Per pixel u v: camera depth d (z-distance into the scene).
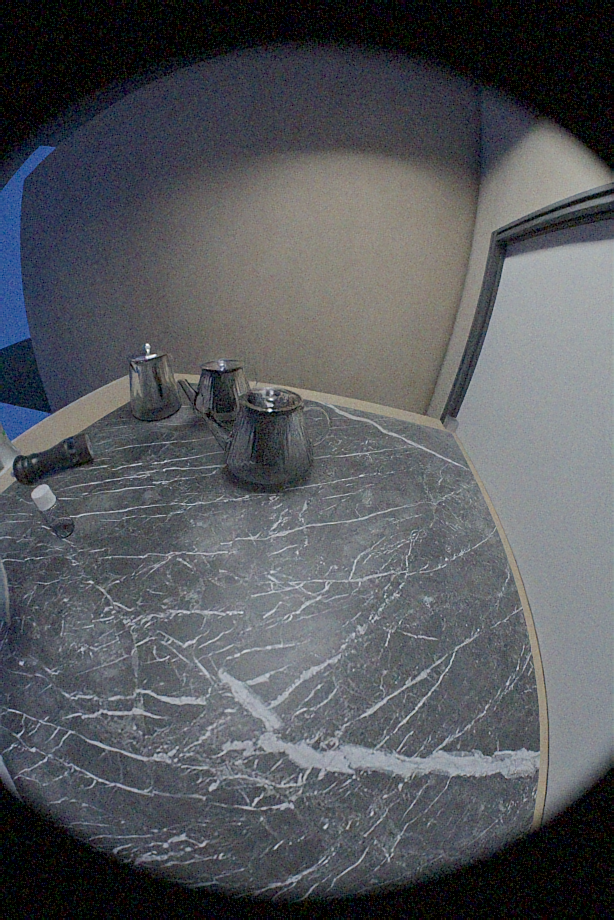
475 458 0.557
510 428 0.419
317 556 0.326
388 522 0.385
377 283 0.889
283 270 0.941
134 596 0.244
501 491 0.421
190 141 0.510
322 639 0.237
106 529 0.312
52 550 0.259
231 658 0.211
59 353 1.496
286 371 1.247
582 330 0.202
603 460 0.179
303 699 0.184
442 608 0.267
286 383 1.287
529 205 0.256
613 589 0.122
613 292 0.117
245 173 0.649
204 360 1.308
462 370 0.622
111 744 0.107
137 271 1.024
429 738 0.142
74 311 1.232
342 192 0.662
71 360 1.515
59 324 1.318
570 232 0.150
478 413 0.570
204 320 1.162
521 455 0.373
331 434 0.595
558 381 0.275
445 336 0.940
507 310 0.422
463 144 0.339
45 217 0.705
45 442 0.473
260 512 0.380
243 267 0.960
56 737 0.084
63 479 0.378
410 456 0.552
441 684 0.189
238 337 1.188
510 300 0.403
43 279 1.066
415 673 0.203
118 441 0.497
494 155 0.273
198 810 0.077
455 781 0.095
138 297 1.126
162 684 0.174
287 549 0.331
